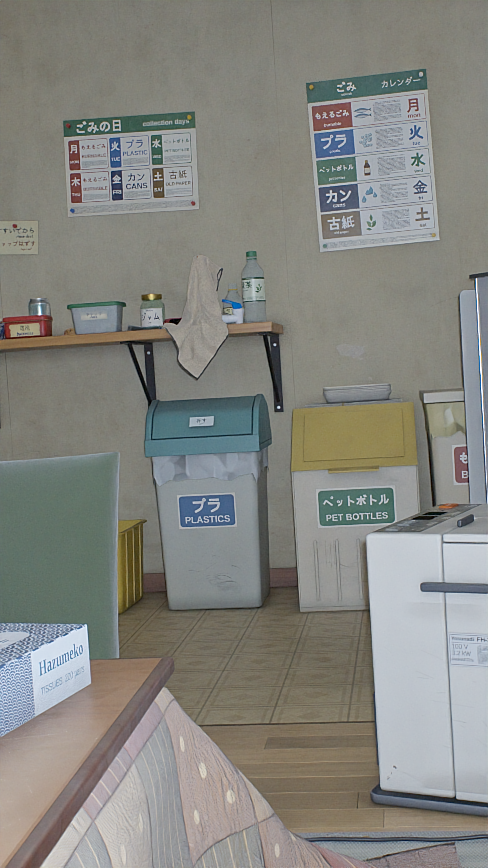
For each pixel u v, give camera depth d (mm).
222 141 3732
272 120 3708
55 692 1156
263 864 1368
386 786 1888
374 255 3694
